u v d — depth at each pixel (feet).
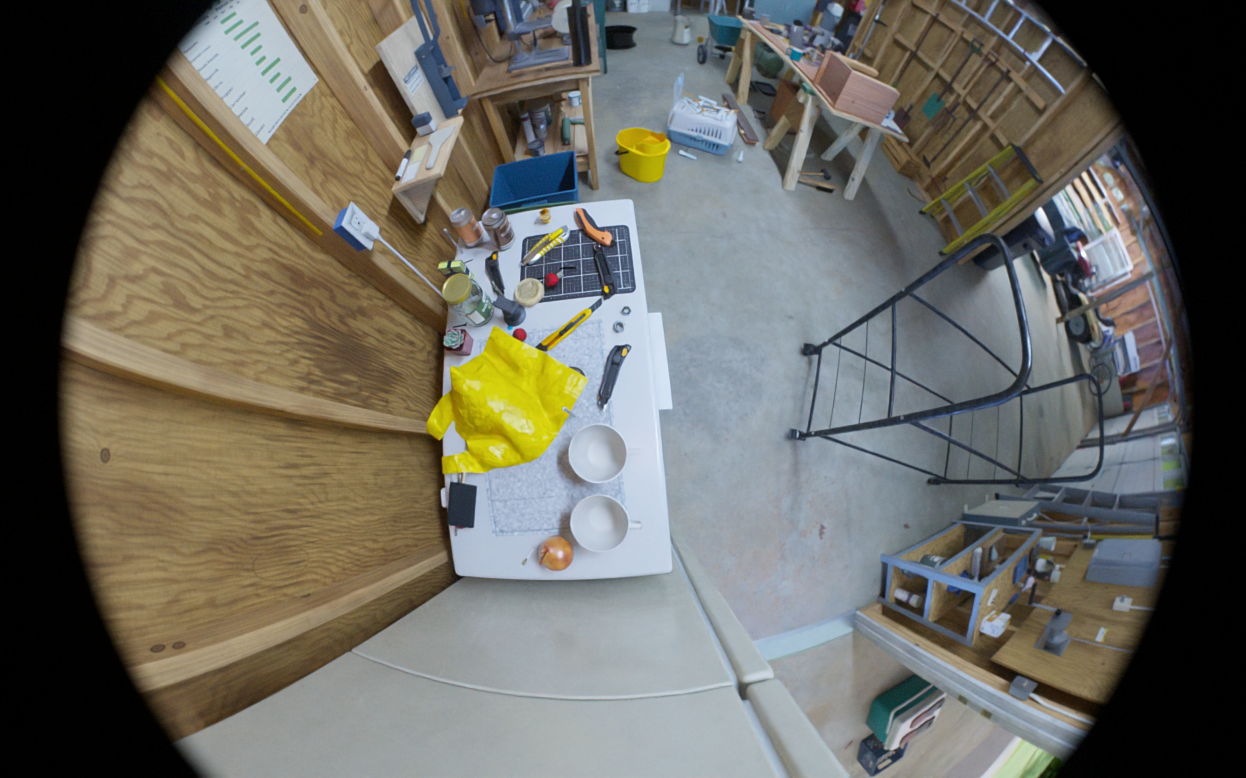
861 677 4.104
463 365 2.238
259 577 0.864
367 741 0.462
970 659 1.817
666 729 0.797
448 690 0.956
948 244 5.950
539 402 2.391
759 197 5.984
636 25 8.182
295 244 1.337
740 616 4.567
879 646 3.473
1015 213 3.104
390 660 1.064
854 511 4.826
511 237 2.554
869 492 4.876
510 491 2.288
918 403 5.145
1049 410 4.955
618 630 1.668
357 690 0.730
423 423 2.786
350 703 0.625
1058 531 2.454
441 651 1.284
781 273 5.631
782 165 6.212
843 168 6.293
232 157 0.482
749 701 0.908
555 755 0.660
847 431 3.558
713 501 4.939
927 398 5.159
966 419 5.047
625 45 7.398
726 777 0.505
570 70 3.173
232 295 0.864
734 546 4.800
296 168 1.119
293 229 1.282
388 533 2.303
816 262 5.688
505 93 3.438
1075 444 4.584
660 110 6.598
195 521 0.517
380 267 2.126
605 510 2.236
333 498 1.729
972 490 4.736
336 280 1.850
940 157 5.024
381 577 1.834
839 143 5.442
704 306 5.507
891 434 5.052
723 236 5.773
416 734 0.611
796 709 0.748
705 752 0.643
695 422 5.162
